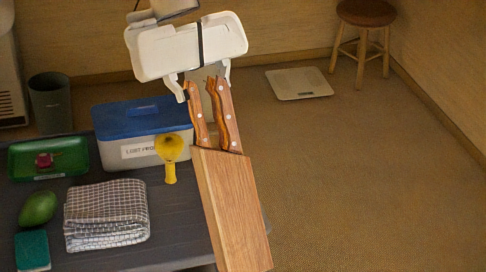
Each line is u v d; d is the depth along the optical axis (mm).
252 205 1117
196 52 1114
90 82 3656
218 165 1094
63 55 3535
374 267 2647
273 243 2738
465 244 2762
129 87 3656
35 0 3336
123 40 3580
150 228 1532
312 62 3925
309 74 3767
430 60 3487
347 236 2782
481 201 2979
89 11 3442
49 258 1418
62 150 1748
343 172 3117
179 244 1494
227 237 1108
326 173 3108
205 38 1127
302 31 3847
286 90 3627
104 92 3609
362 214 2891
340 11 3559
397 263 2668
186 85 1115
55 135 1776
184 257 1463
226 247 1109
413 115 3510
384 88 3716
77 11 3425
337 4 3812
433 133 3385
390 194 3001
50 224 1534
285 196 2972
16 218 1546
